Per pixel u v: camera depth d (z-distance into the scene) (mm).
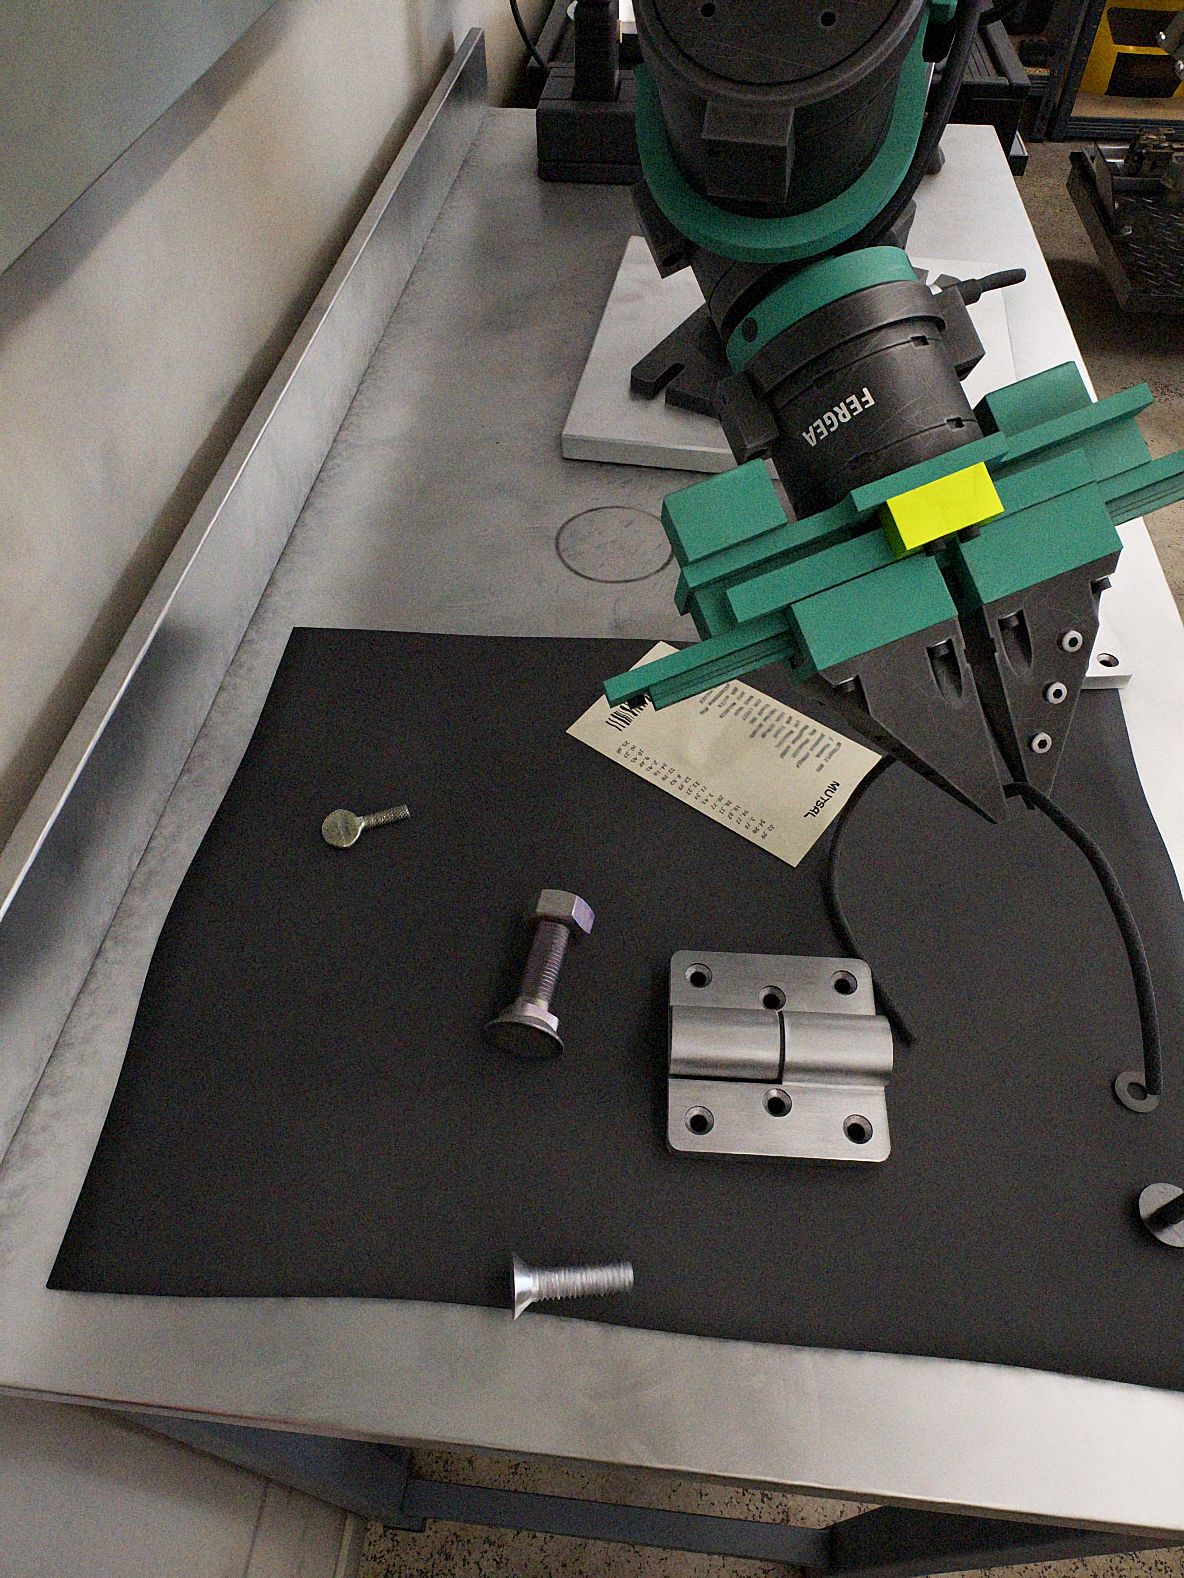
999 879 393
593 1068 348
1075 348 650
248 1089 342
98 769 368
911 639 287
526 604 499
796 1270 306
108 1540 476
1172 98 3130
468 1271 307
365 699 455
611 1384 291
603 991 366
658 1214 317
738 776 427
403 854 403
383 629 488
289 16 543
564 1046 353
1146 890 387
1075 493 286
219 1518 611
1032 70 2950
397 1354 296
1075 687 297
